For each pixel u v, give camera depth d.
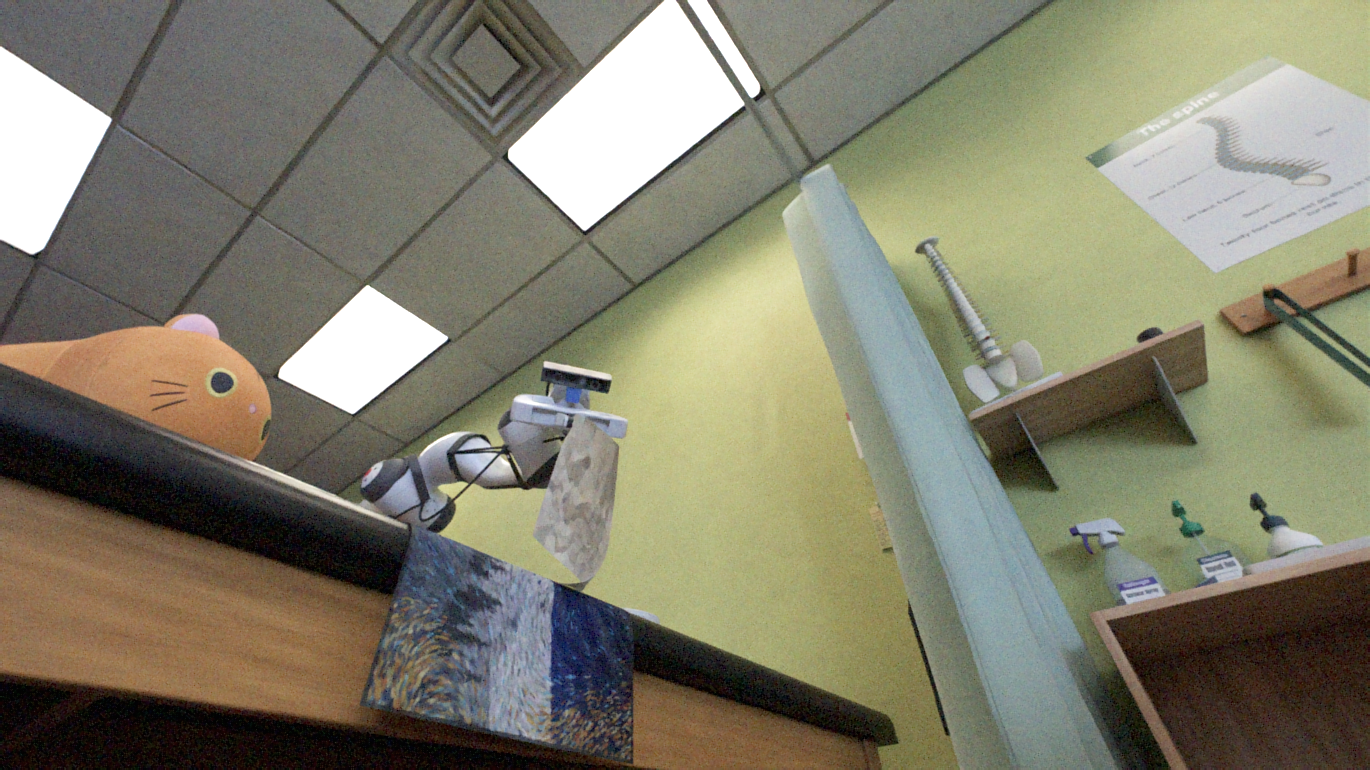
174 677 0.400
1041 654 0.916
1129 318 1.560
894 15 2.424
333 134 2.690
